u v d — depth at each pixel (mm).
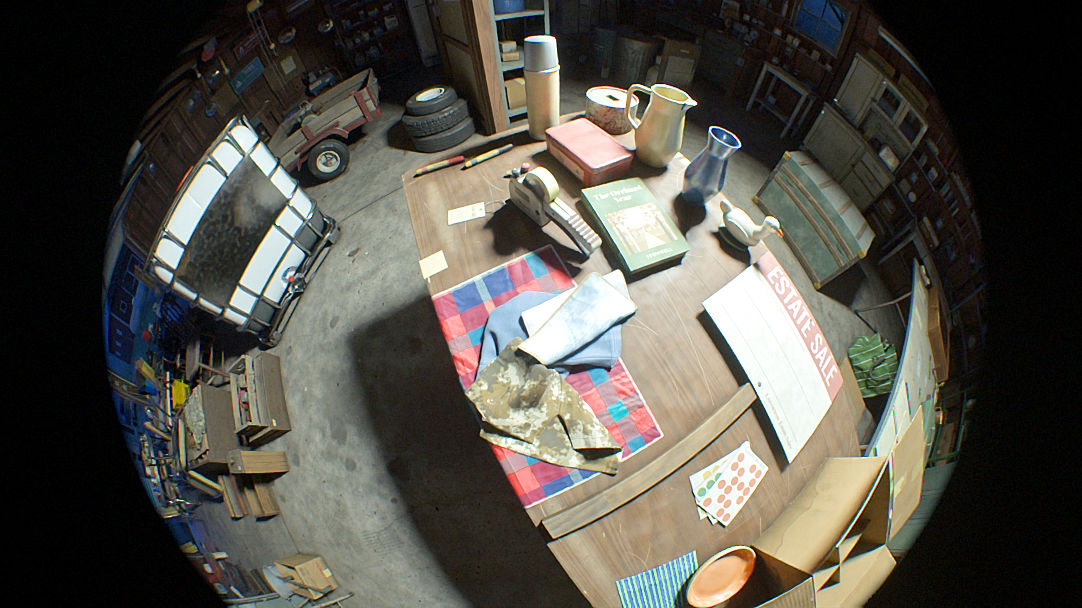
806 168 1031
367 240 1498
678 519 326
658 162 601
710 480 346
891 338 1020
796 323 426
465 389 430
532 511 350
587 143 571
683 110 457
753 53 1585
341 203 1675
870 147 872
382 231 1517
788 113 1959
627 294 486
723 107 2164
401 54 2745
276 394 1031
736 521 304
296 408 1074
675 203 579
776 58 1371
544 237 546
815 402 355
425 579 736
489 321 462
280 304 1211
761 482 329
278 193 925
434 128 1596
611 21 3003
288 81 1831
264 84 1552
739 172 1671
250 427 765
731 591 211
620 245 499
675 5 2052
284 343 1235
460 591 719
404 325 1265
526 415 395
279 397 1046
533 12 1021
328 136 1551
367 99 1487
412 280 1364
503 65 1370
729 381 417
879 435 279
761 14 1162
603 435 374
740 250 521
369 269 1409
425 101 1462
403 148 1879
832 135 1272
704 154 453
